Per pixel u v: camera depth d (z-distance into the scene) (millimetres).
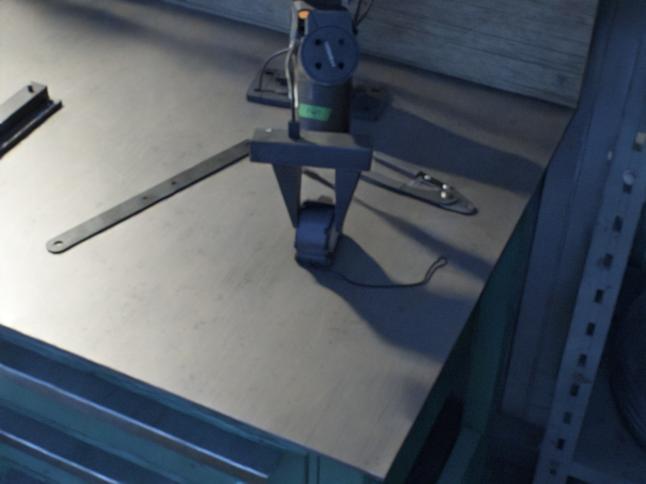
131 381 1113
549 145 1345
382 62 1495
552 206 1677
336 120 1082
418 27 1444
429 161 1314
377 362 1052
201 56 1500
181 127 1363
